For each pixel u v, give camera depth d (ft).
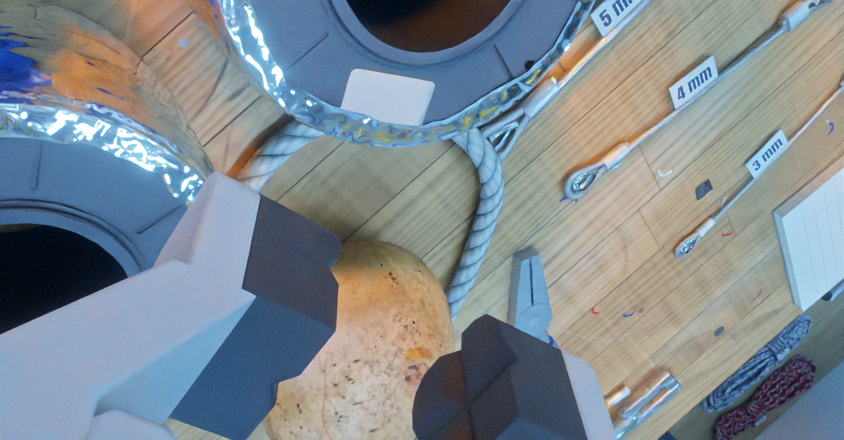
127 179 0.714
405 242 1.334
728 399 6.682
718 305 1.865
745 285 1.872
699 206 1.639
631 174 1.497
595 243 1.554
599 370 1.787
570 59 1.288
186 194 0.746
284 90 0.735
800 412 7.555
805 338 7.018
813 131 1.679
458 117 0.840
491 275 1.470
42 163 0.673
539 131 1.339
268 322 0.224
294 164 1.159
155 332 0.182
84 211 0.710
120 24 0.954
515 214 1.415
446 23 0.825
